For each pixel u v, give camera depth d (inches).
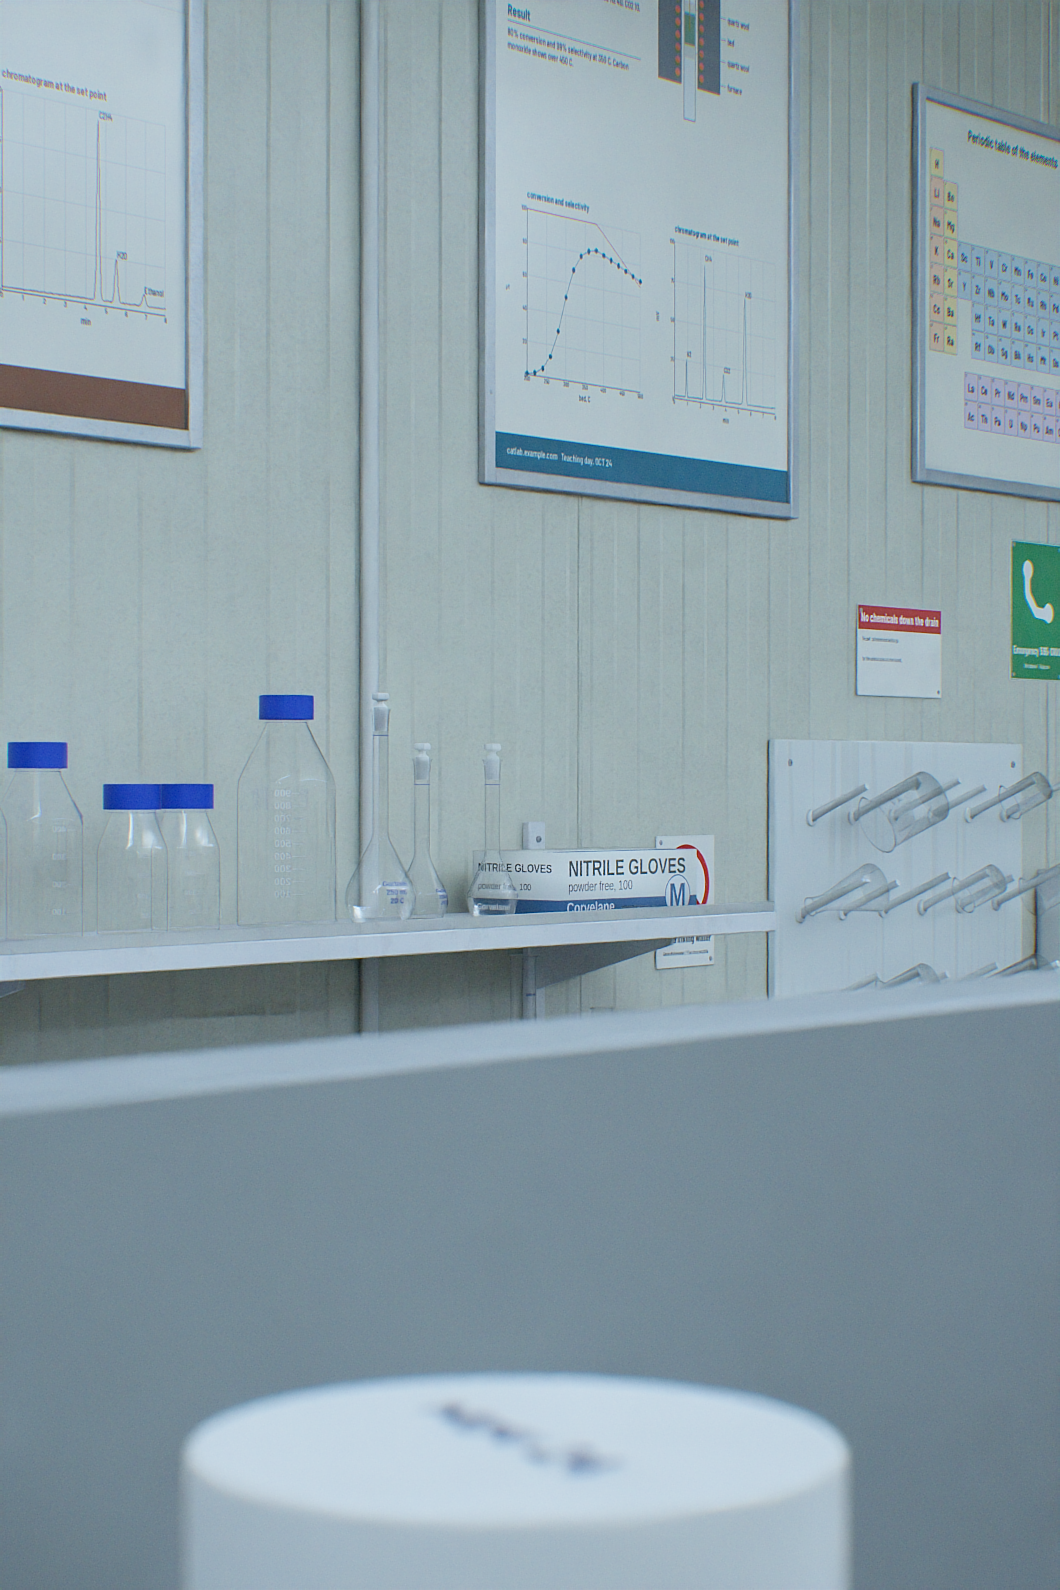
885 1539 26.89
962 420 171.60
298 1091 21.13
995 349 174.31
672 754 151.25
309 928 116.30
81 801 121.21
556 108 143.63
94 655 121.70
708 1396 15.41
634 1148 24.07
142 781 123.75
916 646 168.12
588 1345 23.63
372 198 133.02
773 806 157.23
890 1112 26.91
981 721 173.76
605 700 147.09
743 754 155.90
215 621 126.88
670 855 139.29
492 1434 14.51
